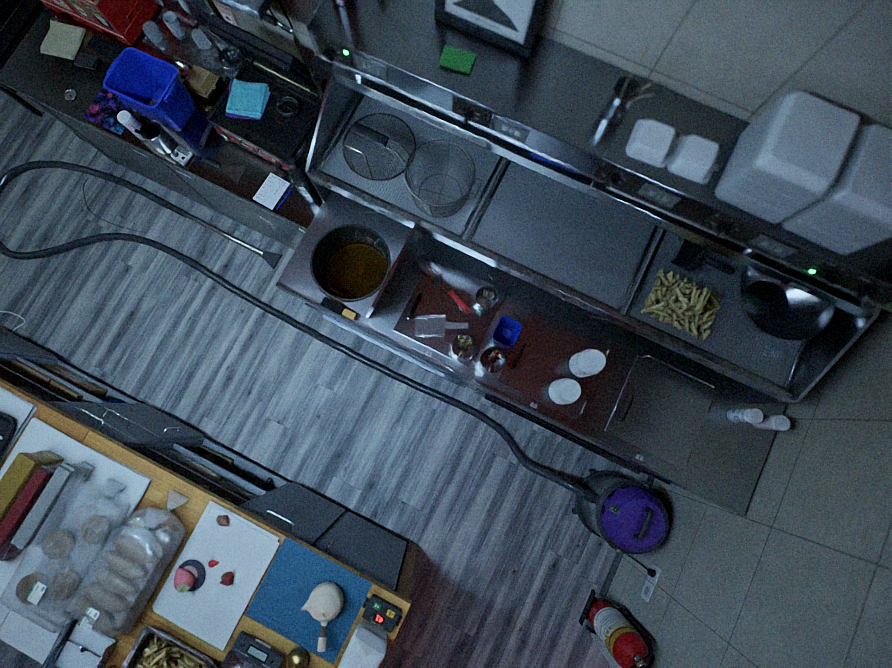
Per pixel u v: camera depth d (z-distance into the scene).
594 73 1.352
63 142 3.066
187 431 2.548
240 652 1.717
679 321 1.673
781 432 1.852
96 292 2.904
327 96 1.644
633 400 1.863
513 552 2.648
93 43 2.175
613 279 1.724
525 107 1.337
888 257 1.259
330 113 1.716
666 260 1.754
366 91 1.619
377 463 2.730
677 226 1.509
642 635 2.085
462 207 1.770
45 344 2.855
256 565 1.786
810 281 1.476
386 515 2.684
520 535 2.662
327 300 1.909
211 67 2.146
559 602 2.605
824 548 1.440
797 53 1.098
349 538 2.174
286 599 1.777
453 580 2.627
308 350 2.838
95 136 2.446
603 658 2.559
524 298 1.946
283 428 2.765
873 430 1.470
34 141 3.069
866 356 1.630
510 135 1.400
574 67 1.355
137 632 1.763
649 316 1.721
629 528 2.144
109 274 2.922
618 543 2.173
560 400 1.767
